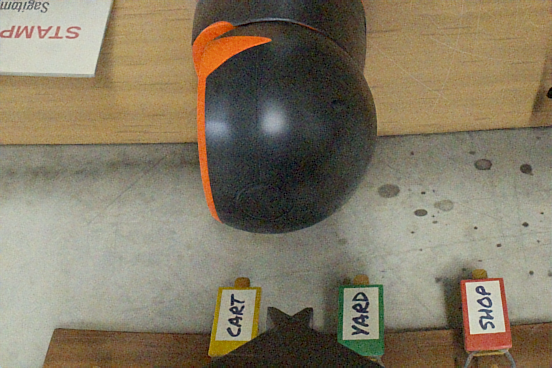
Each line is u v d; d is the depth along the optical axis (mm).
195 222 499
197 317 439
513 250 435
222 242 482
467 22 473
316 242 470
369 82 507
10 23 473
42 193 541
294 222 376
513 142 505
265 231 385
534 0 458
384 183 498
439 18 475
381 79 504
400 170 505
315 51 379
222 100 368
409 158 512
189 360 403
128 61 525
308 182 362
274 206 367
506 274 423
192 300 450
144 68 526
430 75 497
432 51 488
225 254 474
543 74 485
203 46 445
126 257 484
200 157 372
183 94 533
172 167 543
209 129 369
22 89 551
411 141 524
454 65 491
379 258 451
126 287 465
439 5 470
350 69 383
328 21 416
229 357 141
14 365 428
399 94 508
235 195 372
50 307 460
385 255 452
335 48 390
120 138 562
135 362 407
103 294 463
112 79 535
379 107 516
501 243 441
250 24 405
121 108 547
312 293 440
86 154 566
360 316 385
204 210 506
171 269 471
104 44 520
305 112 360
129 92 539
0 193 546
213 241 484
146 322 442
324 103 364
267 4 417
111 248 492
